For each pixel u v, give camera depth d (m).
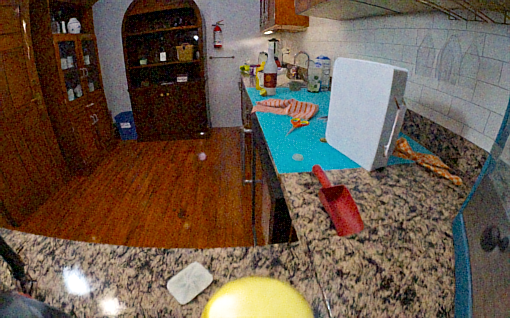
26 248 0.243
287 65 2.544
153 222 1.488
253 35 2.660
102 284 0.228
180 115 2.678
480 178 0.243
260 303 0.123
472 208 0.242
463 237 0.236
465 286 0.170
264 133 0.715
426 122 0.637
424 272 0.239
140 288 0.235
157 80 2.791
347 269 0.268
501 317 0.081
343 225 0.348
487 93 0.381
